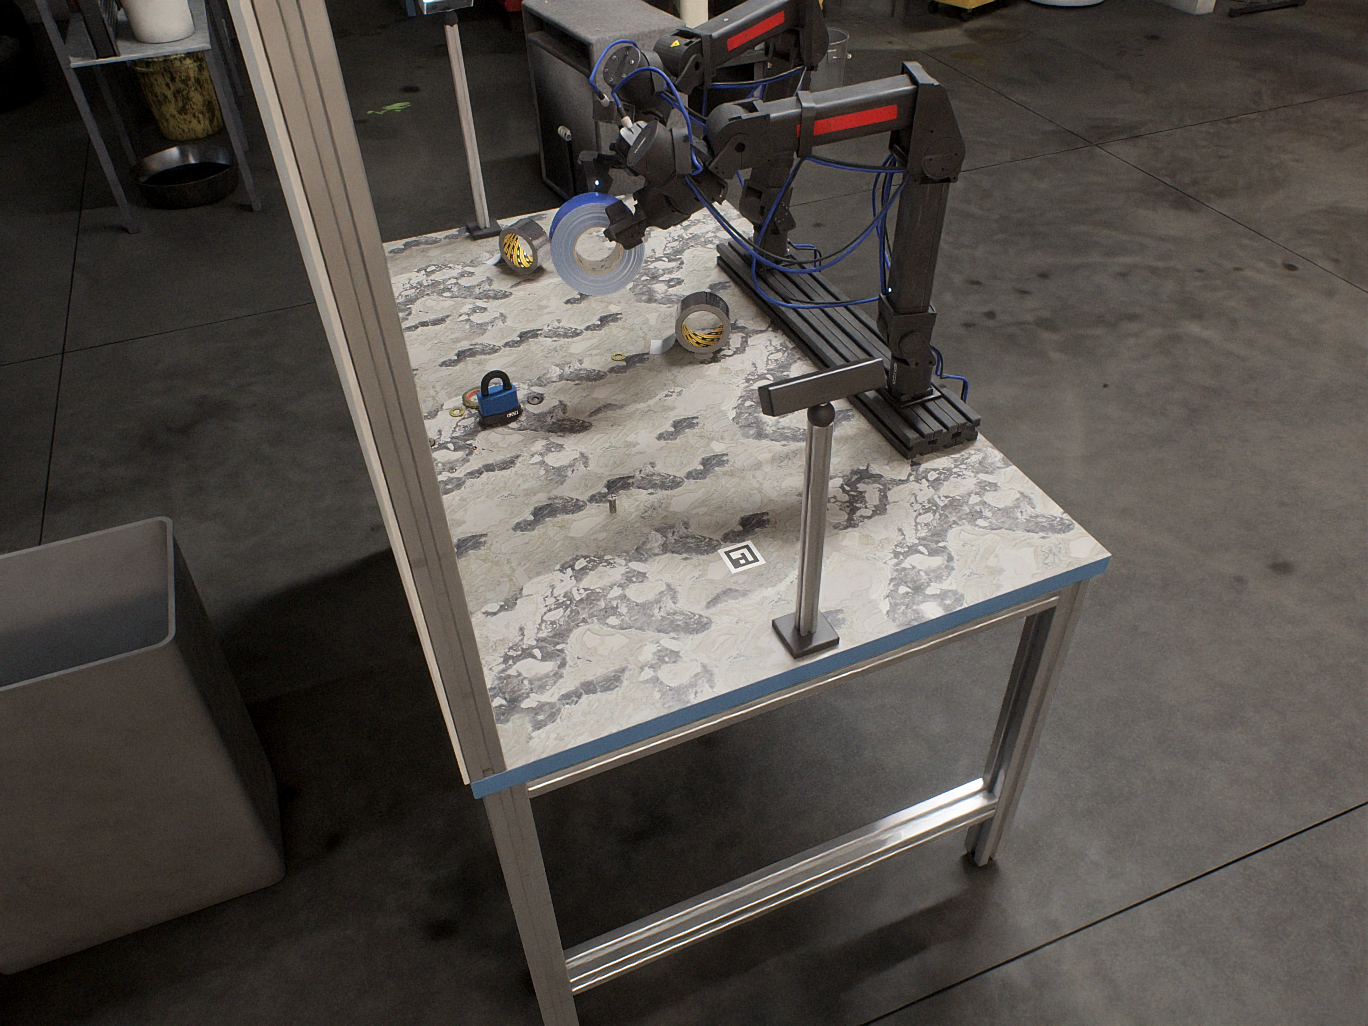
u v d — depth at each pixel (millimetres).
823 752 1995
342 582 2385
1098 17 5478
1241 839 1832
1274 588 2294
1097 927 1718
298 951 1722
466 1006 1647
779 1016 1622
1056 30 5330
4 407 2965
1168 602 2270
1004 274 3401
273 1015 1644
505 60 5197
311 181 656
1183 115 4408
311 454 2758
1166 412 2801
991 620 1318
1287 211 3695
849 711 2068
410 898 1789
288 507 2594
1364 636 2181
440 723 2072
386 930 1746
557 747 1113
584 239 2024
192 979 1691
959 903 1756
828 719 2054
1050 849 1827
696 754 1999
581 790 1945
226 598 2356
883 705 2077
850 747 2002
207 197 3959
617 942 1496
